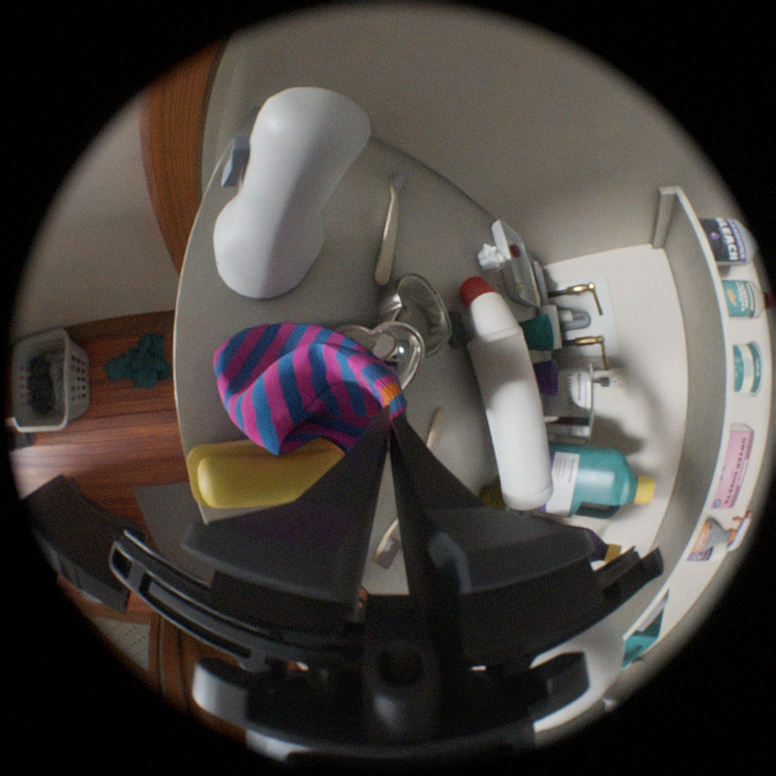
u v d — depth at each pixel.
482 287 0.224
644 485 0.220
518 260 0.405
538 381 0.346
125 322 0.443
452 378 0.248
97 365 0.413
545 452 0.214
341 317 0.168
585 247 0.403
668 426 0.297
